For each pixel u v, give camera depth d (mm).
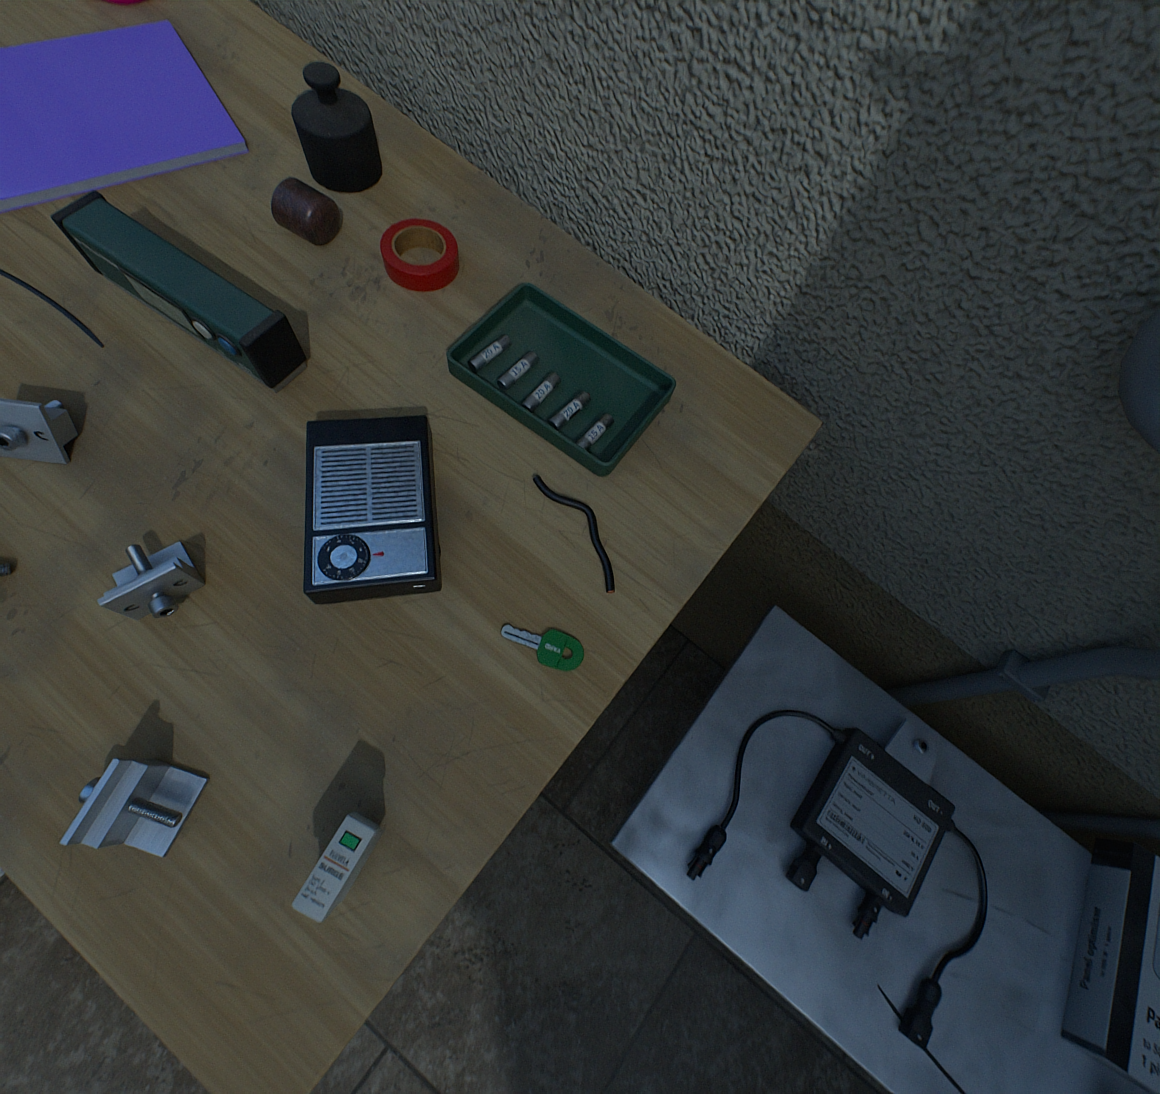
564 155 515
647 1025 929
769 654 666
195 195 473
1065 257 339
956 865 612
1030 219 337
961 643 646
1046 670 557
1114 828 675
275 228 473
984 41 296
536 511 416
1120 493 416
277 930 305
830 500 616
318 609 368
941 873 606
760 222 443
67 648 338
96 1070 811
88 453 382
